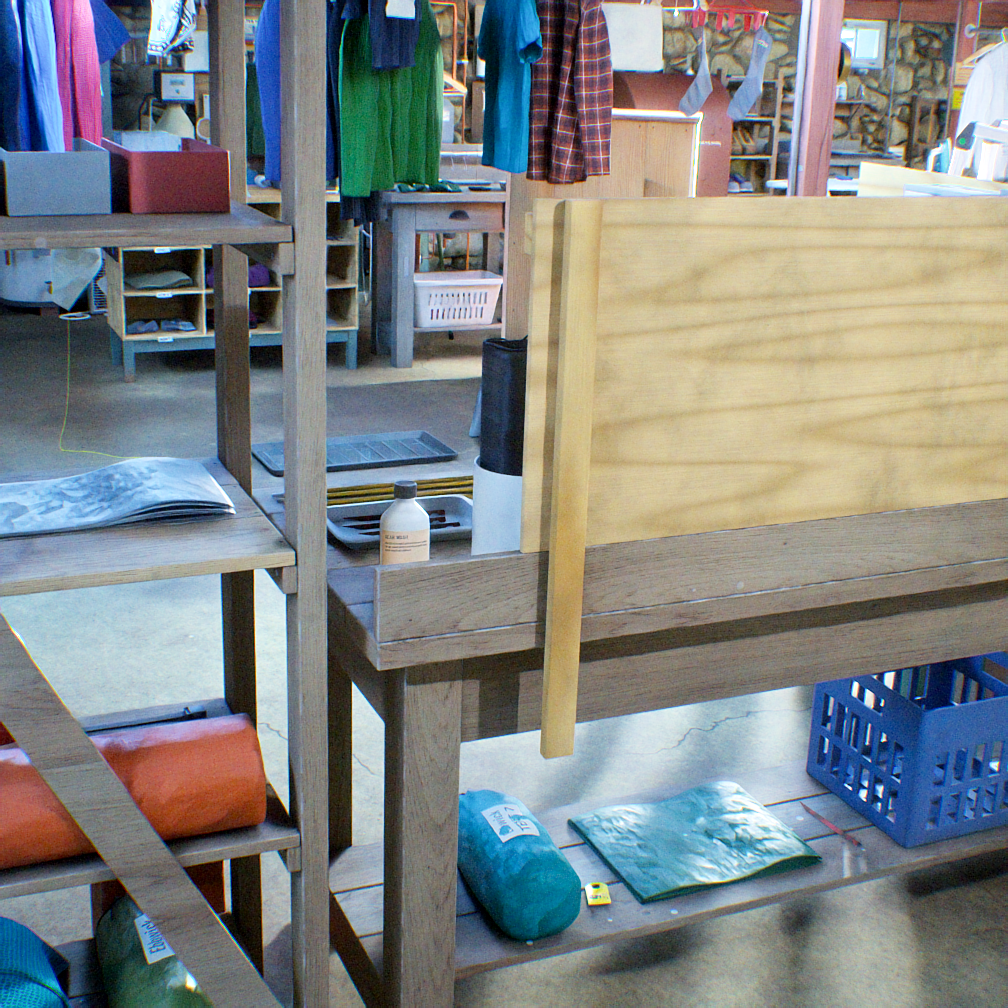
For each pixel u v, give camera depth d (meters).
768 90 10.358
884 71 10.724
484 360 1.950
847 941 2.659
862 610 2.257
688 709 3.585
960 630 2.356
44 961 2.101
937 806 2.790
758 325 1.944
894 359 2.053
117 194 1.832
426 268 9.132
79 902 2.694
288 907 2.707
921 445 2.120
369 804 3.086
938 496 2.163
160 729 1.876
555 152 5.482
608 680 2.100
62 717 1.723
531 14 5.068
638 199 1.817
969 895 2.817
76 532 1.833
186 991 1.983
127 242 1.602
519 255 6.429
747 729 3.489
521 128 5.294
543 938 2.337
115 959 2.106
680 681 2.154
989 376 2.134
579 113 5.313
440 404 6.497
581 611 1.943
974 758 2.918
